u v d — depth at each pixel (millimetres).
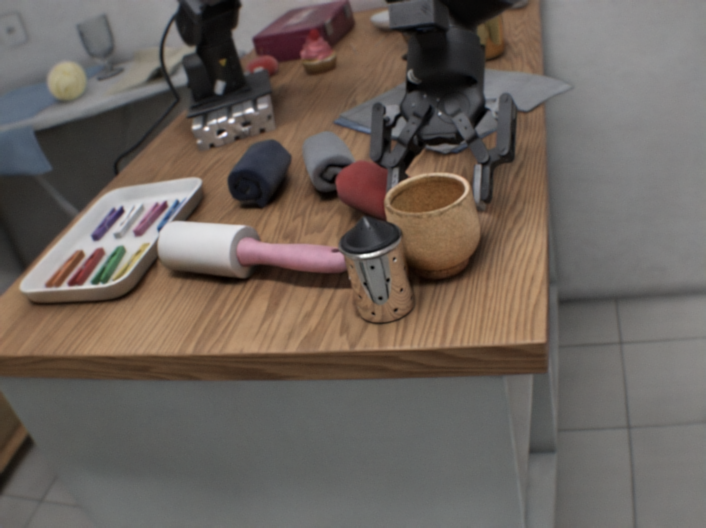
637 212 1777
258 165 815
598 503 1386
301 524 773
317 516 756
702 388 1569
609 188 1758
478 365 553
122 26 1790
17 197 2219
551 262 1895
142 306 707
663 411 1546
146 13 1755
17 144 1600
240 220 820
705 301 1821
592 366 1733
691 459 1409
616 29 1527
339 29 1417
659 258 1837
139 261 742
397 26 585
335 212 781
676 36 1500
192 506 804
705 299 1828
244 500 770
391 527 739
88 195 2145
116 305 721
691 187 1700
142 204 902
